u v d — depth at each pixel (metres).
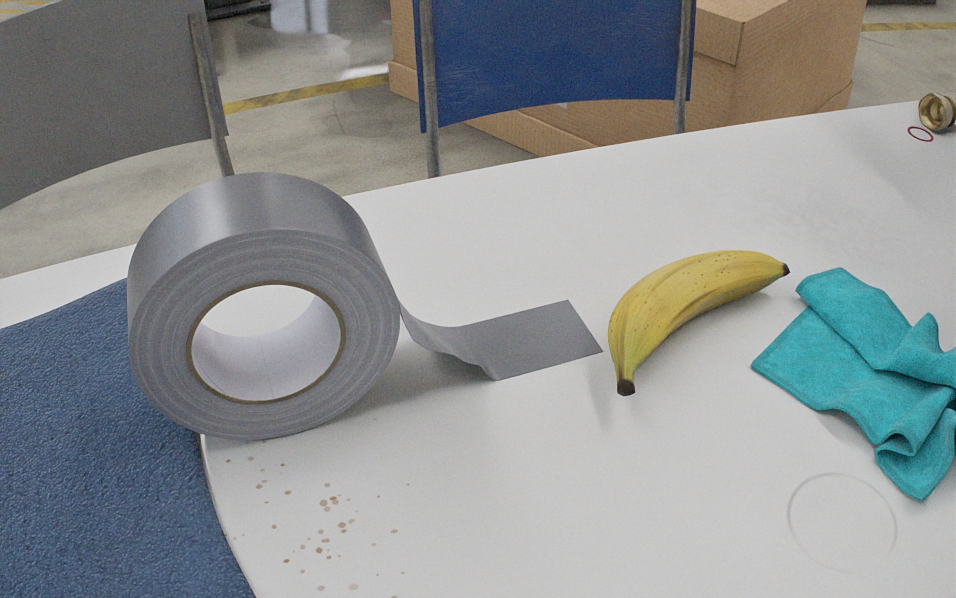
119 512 0.388
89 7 0.890
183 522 0.386
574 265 0.554
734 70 1.559
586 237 0.579
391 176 2.000
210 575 0.363
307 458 0.427
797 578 0.367
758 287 0.516
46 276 0.544
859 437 0.435
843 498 0.403
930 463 0.404
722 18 1.498
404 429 0.444
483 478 0.419
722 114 1.637
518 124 2.062
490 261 0.557
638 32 1.077
